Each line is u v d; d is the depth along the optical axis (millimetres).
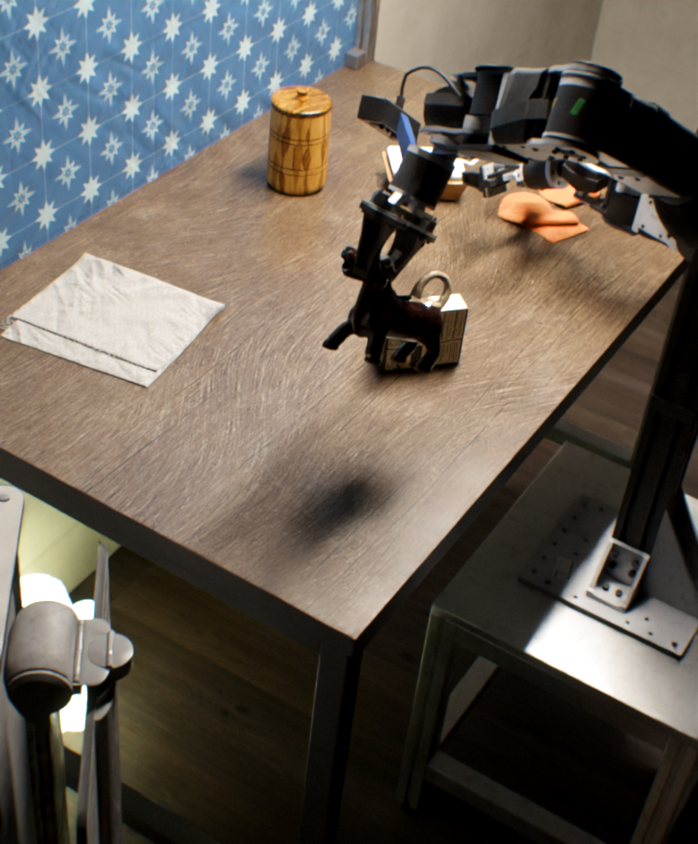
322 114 2003
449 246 2007
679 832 2190
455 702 2183
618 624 1874
